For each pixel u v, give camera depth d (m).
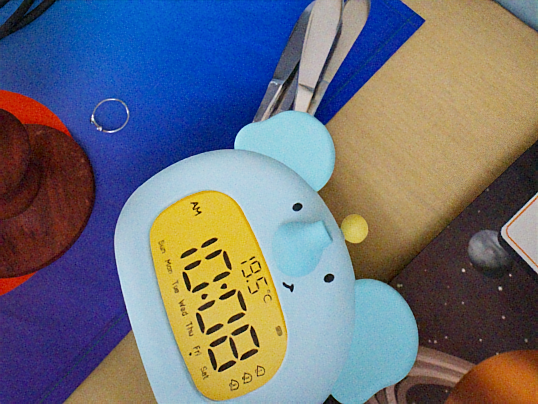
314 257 0.327
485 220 0.391
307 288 0.329
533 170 0.405
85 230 0.392
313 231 0.326
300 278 0.331
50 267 0.384
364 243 0.395
